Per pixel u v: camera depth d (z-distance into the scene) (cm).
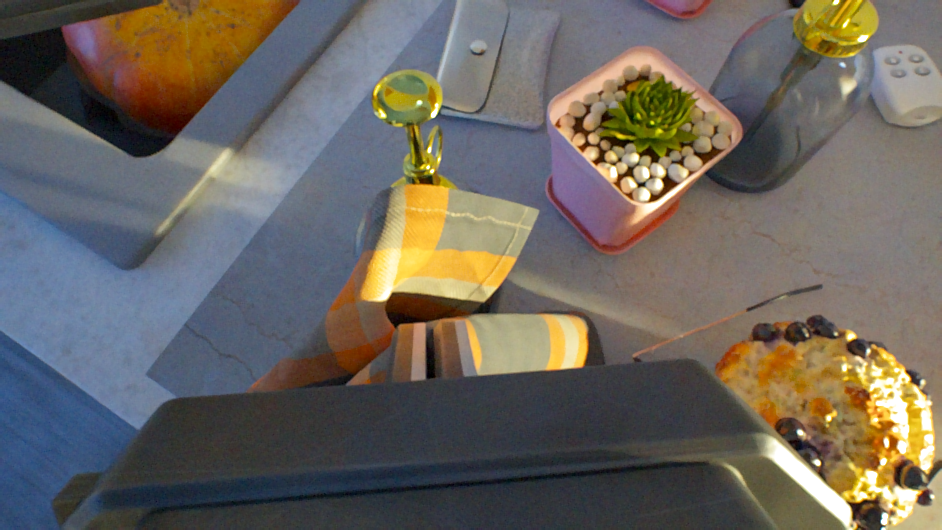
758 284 35.0
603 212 32.1
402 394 9.2
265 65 41.8
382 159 39.4
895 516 24.3
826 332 26.5
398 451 7.8
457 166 38.9
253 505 7.3
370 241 19.2
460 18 42.3
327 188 38.7
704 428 7.9
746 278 35.2
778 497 7.9
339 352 21.2
